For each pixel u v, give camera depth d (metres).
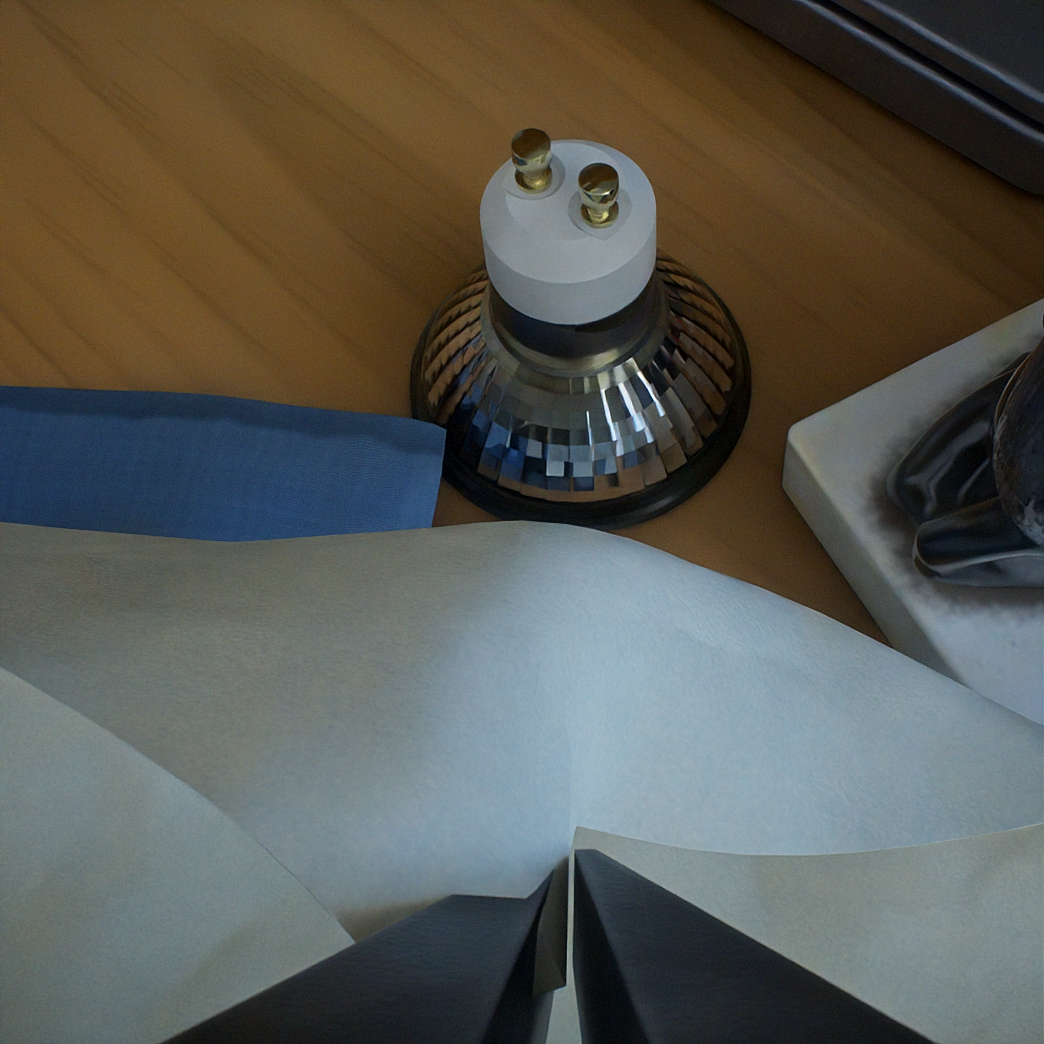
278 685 0.139
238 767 0.132
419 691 0.137
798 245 0.295
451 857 0.129
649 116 0.308
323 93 0.314
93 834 0.239
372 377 0.289
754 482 0.277
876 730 0.175
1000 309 0.288
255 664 0.142
